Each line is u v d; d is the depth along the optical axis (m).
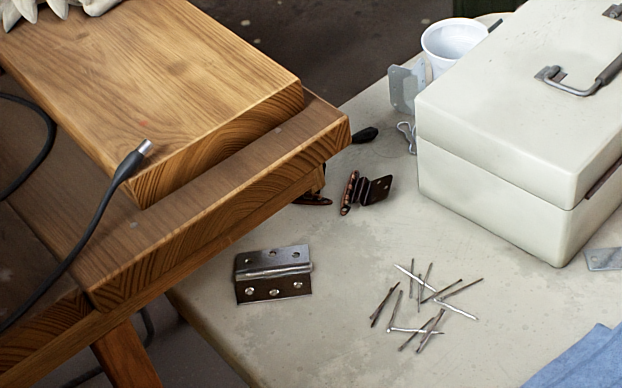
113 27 0.868
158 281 0.752
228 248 0.903
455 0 2.209
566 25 0.871
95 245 0.713
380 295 0.835
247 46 0.815
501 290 0.820
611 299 0.797
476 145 0.797
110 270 0.691
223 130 0.744
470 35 1.006
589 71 0.817
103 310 0.702
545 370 0.746
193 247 0.734
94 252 0.708
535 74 0.825
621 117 0.769
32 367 0.703
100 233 0.722
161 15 0.872
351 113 1.027
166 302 1.801
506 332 0.787
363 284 0.847
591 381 0.730
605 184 0.802
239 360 0.808
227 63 0.801
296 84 0.772
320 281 0.857
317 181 0.852
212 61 0.806
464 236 0.872
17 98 0.859
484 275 0.835
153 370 0.814
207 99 0.768
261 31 2.437
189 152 0.731
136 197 0.720
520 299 0.810
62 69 0.829
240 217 0.756
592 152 0.744
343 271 0.862
